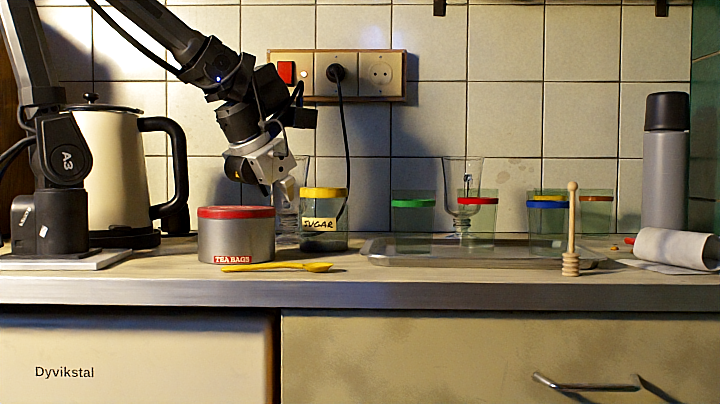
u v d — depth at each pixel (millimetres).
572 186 697
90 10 1207
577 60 1186
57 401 724
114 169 897
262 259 790
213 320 717
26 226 757
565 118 1192
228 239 770
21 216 756
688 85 1183
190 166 1217
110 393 722
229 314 732
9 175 1140
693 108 1172
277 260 815
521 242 946
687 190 1051
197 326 715
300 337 685
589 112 1191
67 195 755
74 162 748
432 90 1197
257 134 931
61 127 738
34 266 714
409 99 1199
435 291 665
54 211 749
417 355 682
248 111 905
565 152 1195
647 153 1069
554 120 1193
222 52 869
